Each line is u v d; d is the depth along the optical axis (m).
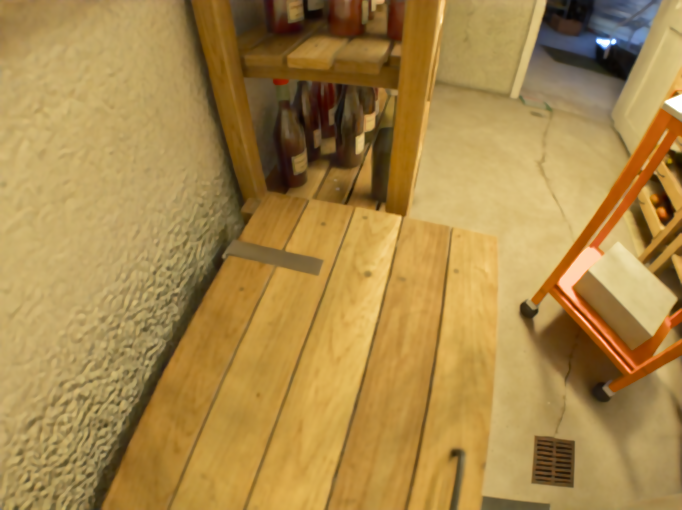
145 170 0.460
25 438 0.301
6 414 0.275
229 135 0.610
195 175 0.588
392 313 0.467
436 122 1.937
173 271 0.585
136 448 0.349
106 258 0.419
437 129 1.886
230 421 0.377
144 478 0.328
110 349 0.452
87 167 0.354
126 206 0.438
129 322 0.489
